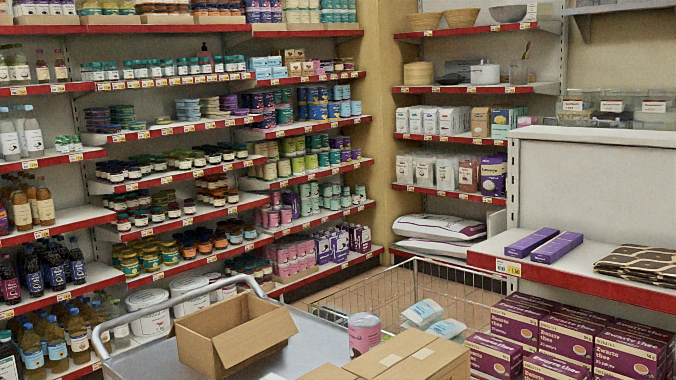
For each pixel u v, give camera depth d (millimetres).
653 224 1333
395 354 1173
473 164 3770
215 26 3239
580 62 3576
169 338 1436
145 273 3120
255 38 3795
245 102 3653
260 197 3591
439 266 4054
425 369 1112
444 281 4010
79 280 2848
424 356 1158
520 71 3487
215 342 1290
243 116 3430
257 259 3668
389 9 4040
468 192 3818
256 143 3681
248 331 1350
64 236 3086
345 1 3950
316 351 1427
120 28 2868
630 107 3423
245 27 3377
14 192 2684
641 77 3351
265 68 3532
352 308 3667
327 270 3929
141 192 3112
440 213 4474
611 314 1442
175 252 3197
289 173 3711
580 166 1427
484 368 1414
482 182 3722
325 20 3869
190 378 1337
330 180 4422
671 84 3250
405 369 1116
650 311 1375
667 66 3247
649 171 1318
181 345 1391
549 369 1289
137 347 1471
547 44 3641
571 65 3617
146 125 3231
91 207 3055
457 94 4167
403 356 1164
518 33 3761
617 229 1393
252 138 3619
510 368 1364
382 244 4345
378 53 4027
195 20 3213
